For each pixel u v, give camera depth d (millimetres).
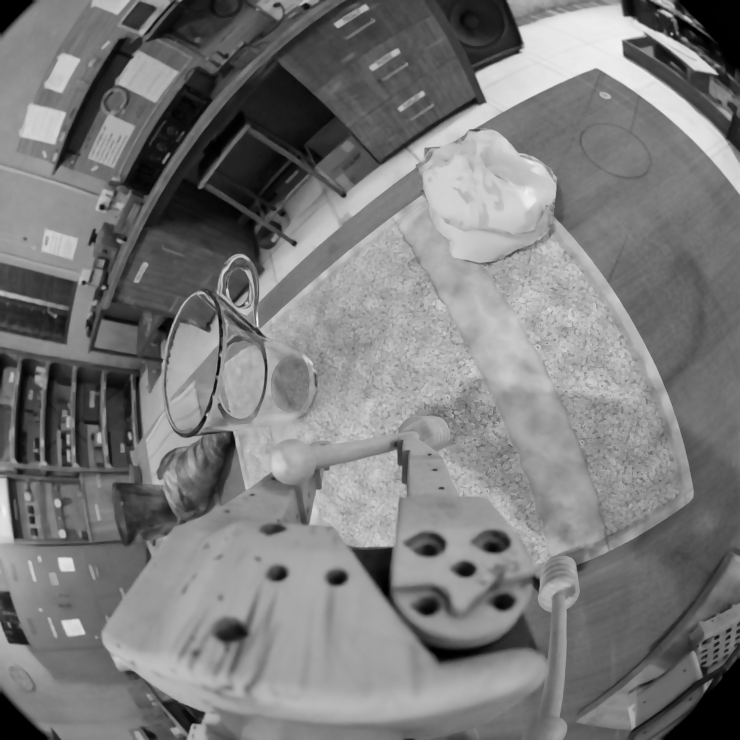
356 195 1370
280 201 1758
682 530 68
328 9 494
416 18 577
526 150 144
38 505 1600
